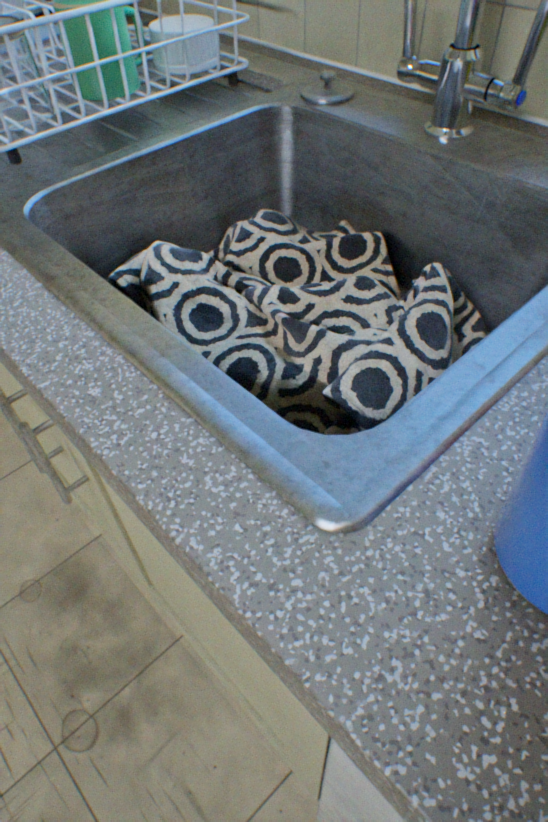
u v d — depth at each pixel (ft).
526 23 1.890
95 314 1.353
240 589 0.882
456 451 1.046
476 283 2.027
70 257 1.539
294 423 1.668
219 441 1.086
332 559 0.909
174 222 2.230
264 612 0.855
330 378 1.586
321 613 0.850
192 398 1.150
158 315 1.780
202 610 2.279
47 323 1.359
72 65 1.912
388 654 0.806
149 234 2.177
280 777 3.202
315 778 2.281
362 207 2.251
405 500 0.979
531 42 1.625
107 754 3.316
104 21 2.000
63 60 2.542
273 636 0.830
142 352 1.253
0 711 3.500
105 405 1.165
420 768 0.711
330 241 2.188
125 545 2.944
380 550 0.917
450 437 1.055
